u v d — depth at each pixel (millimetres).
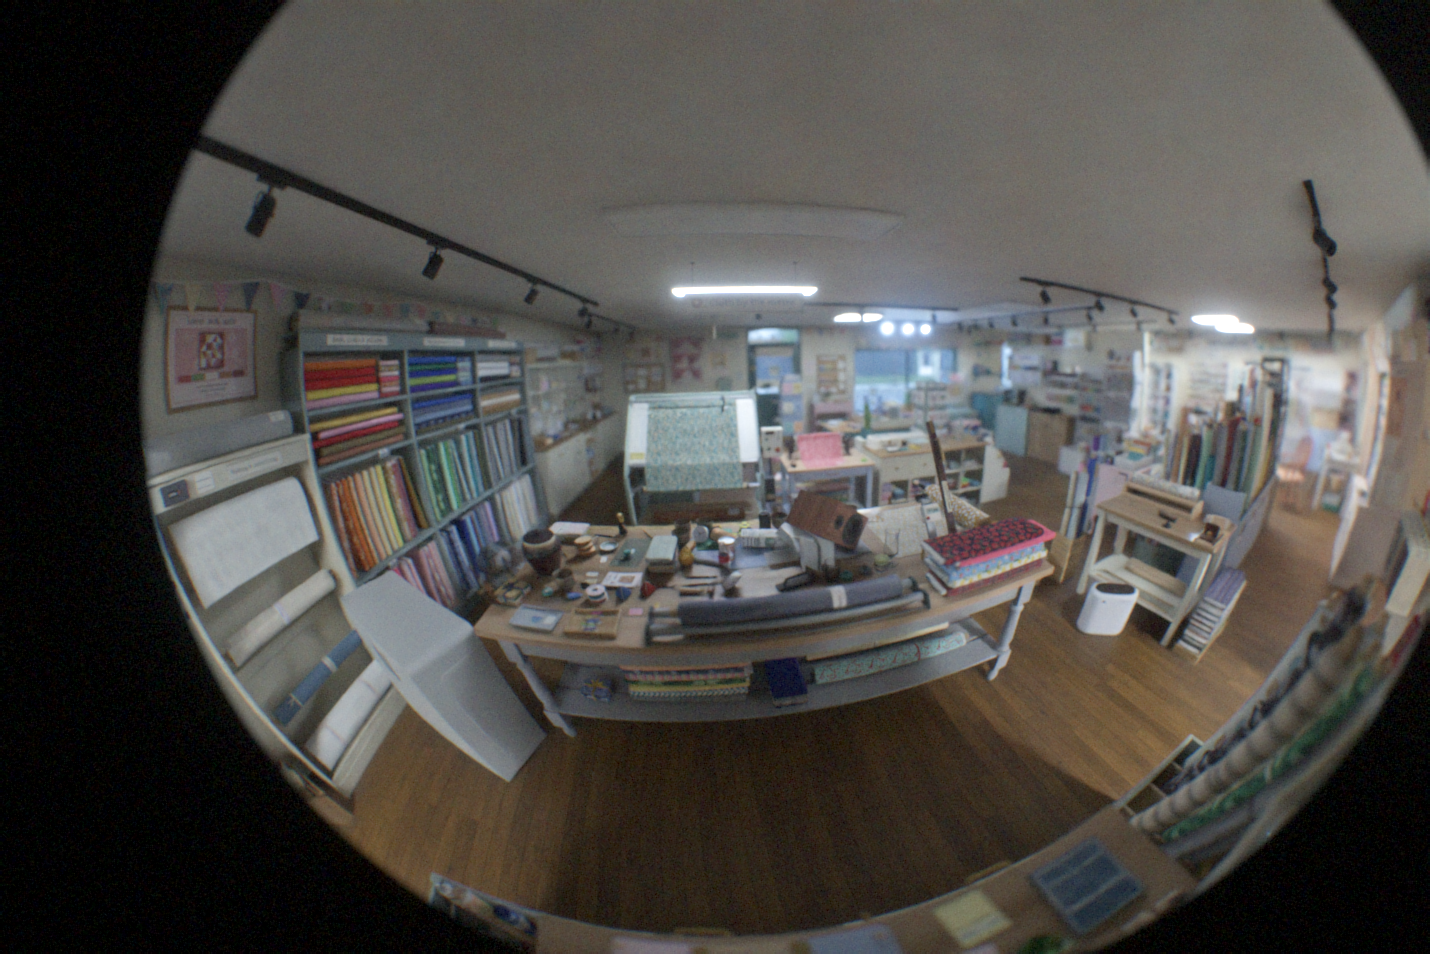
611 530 1806
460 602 1608
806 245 1890
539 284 2178
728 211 1263
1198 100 308
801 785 902
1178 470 2050
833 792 858
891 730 1210
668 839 530
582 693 1074
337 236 561
